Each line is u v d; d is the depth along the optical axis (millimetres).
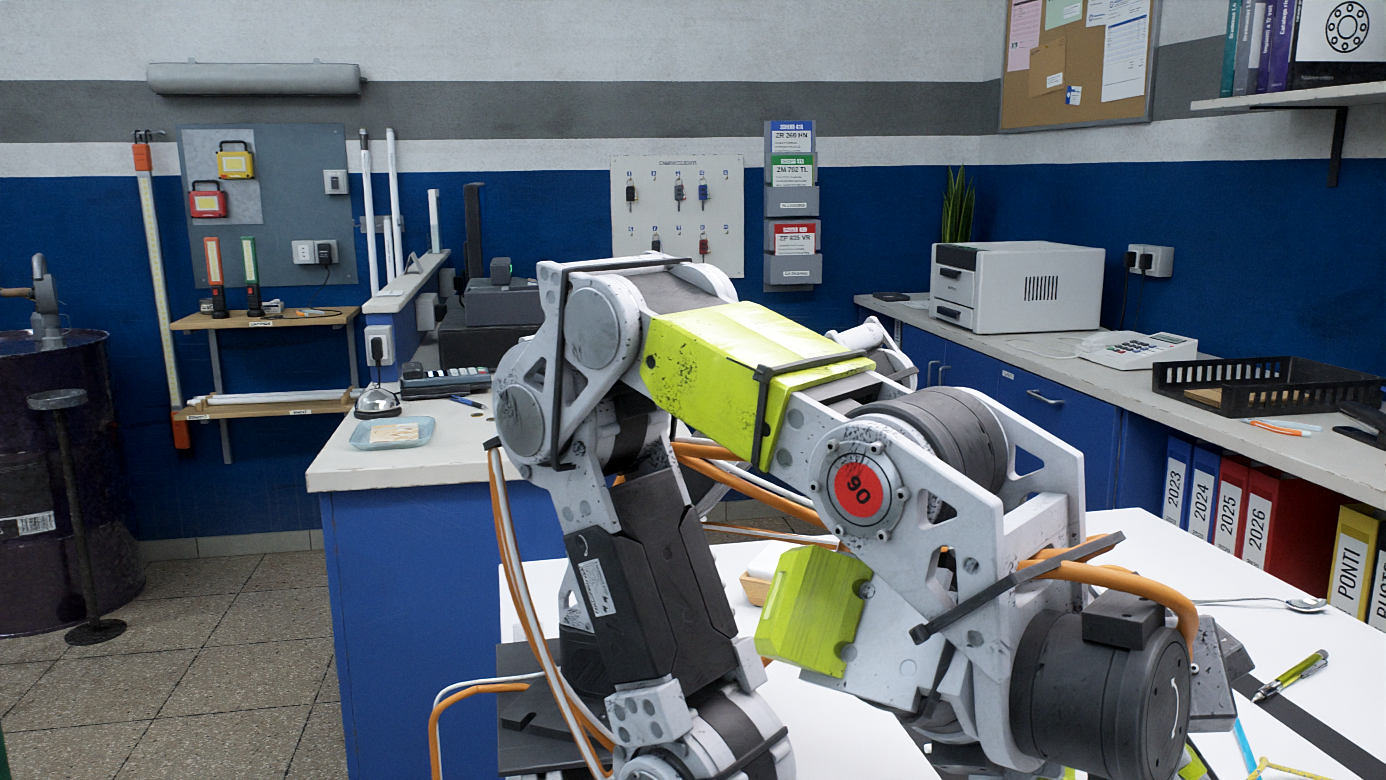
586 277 437
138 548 3355
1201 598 1075
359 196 3463
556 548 1580
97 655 2908
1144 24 2743
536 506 1559
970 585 333
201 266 3423
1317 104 2036
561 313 449
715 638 496
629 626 471
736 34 3555
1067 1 3121
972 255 2855
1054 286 2857
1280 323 2319
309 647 2940
